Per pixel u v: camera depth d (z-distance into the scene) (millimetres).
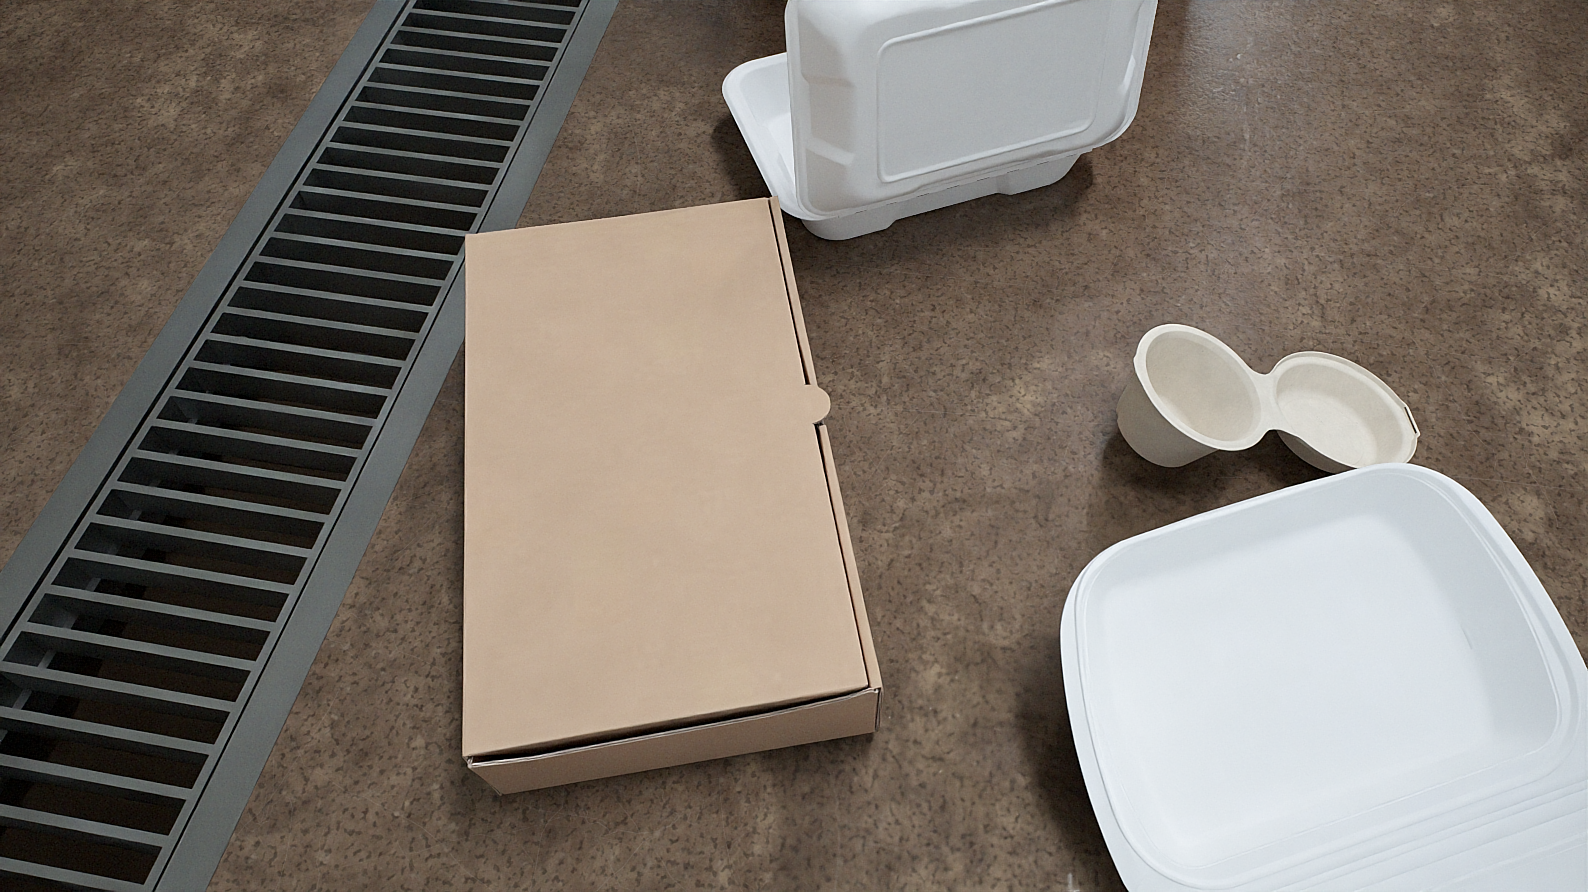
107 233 783
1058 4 632
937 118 660
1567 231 753
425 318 744
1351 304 723
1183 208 774
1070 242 759
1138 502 646
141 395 704
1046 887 531
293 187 806
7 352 726
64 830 563
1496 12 881
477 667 526
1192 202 777
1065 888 531
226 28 908
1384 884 511
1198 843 534
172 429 692
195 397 704
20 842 650
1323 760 551
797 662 517
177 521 740
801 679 513
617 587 544
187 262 767
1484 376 689
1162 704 551
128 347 726
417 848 548
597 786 562
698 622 531
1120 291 734
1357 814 521
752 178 800
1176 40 873
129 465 679
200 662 606
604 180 802
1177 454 630
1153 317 721
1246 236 758
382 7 918
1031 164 737
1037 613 609
